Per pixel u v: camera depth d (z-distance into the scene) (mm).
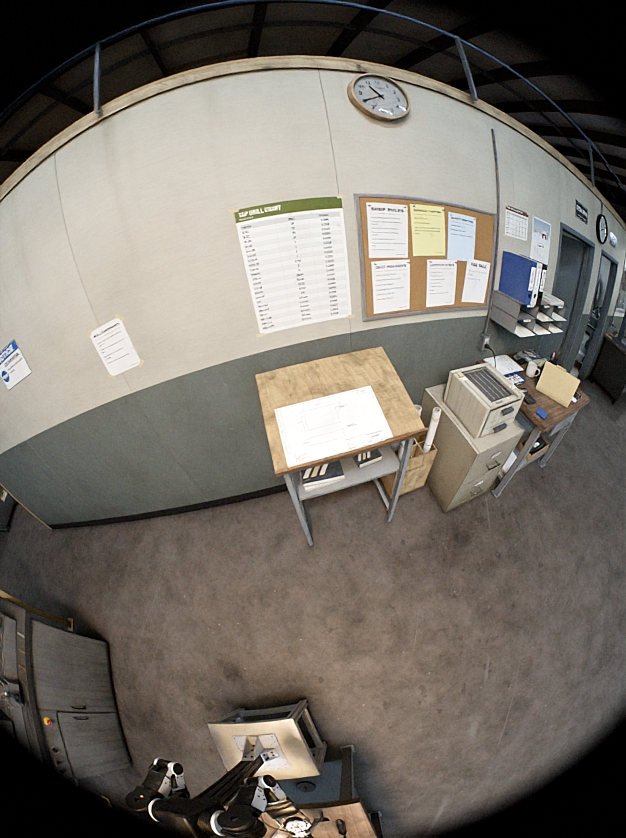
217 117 468
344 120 568
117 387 1162
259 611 1404
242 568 1646
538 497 1606
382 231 973
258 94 417
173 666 1042
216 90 353
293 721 584
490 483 1694
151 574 1591
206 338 1155
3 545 1482
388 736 621
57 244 572
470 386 1302
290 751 439
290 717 626
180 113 397
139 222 700
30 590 1175
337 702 882
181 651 1144
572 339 1835
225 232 858
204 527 1910
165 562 1677
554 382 1209
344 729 716
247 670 1079
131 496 1746
